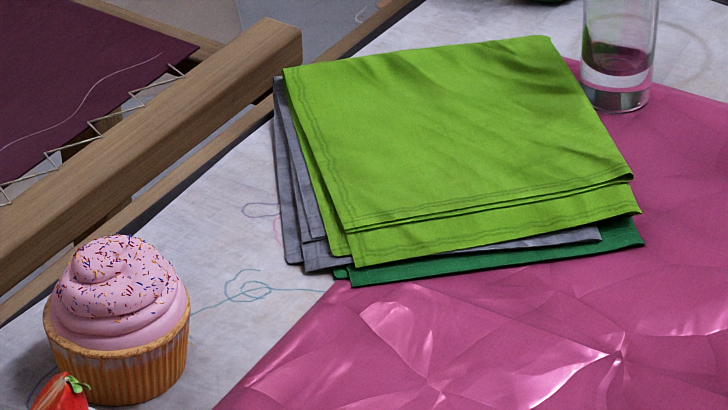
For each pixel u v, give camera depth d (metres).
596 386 0.756
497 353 0.774
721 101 0.931
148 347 0.735
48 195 1.038
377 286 0.812
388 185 0.854
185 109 1.108
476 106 0.907
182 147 1.111
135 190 1.083
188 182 0.888
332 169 0.866
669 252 0.829
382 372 0.766
